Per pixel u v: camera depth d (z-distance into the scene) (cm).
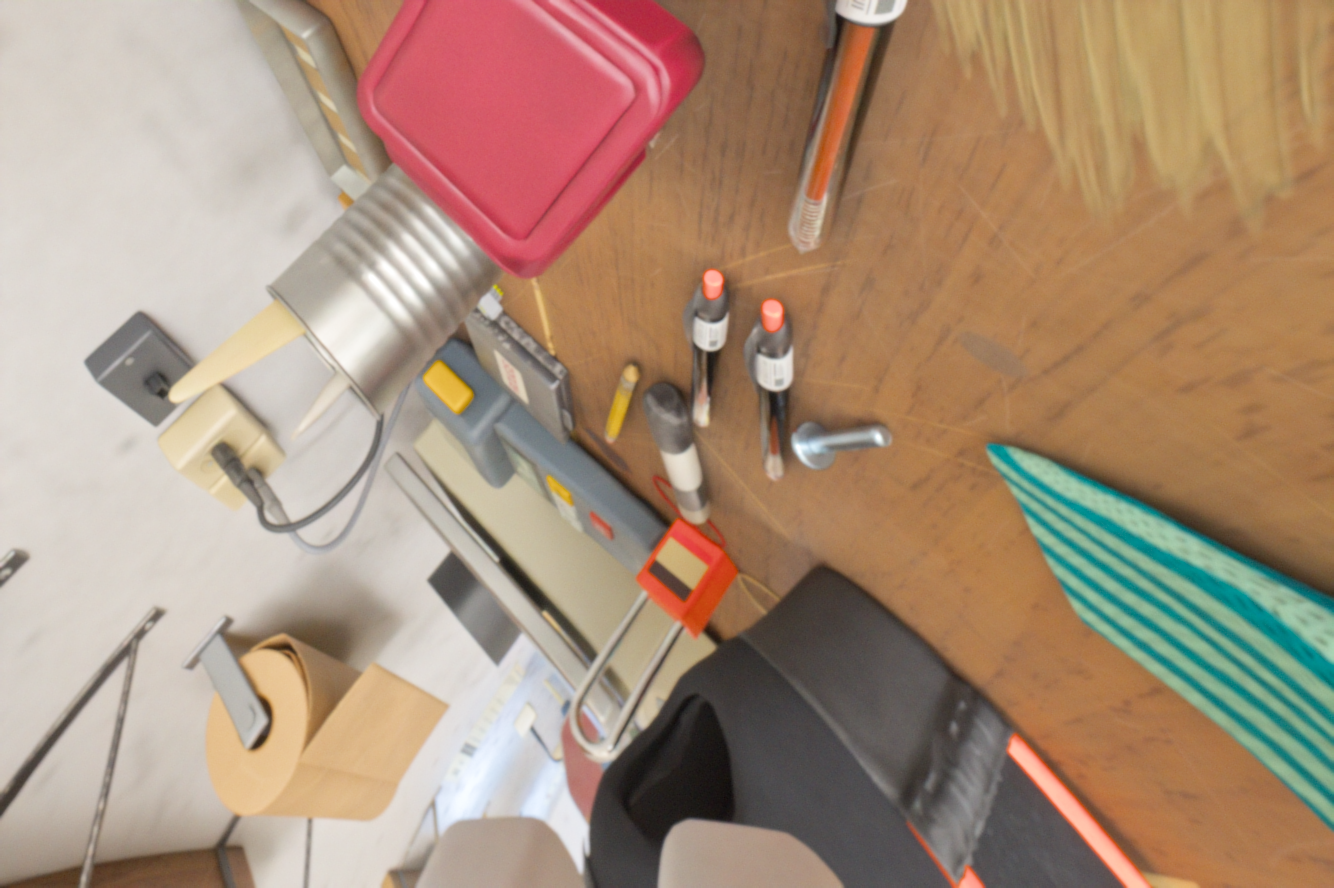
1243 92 12.3
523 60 17.6
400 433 103.3
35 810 80.9
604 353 42.4
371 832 172.6
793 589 37.5
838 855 31.1
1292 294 14.0
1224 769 25.0
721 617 62.2
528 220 18.1
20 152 49.0
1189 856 29.7
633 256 31.7
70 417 61.6
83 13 47.9
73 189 52.8
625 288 34.5
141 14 50.6
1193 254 14.5
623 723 46.3
